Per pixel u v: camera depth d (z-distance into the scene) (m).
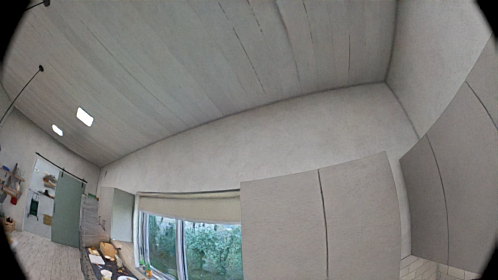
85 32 0.285
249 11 0.591
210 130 1.407
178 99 1.160
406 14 0.255
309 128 1.041
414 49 0.372
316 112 1.078
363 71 0.896
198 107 1.275
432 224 0.219
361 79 0.973
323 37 0.713
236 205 1.023
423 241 0.242
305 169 0.922
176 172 1.334
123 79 0.827
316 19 0.606
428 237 0.214
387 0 0.289
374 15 0.444
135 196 1.462
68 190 1.425
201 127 1.481
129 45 0.598
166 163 1.457
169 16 0.528
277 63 0.928
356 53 0.766
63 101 0.635
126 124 1.349
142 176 1.562
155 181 1.409
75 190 1.685
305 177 0.576
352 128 0.908
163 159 1.511
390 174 0.421
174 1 0.449
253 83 1.086
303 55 0.858
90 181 2.362
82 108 0.891
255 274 0.444
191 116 1.374
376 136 0.804
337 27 0.624
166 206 1.250
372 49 0.693
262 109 1.286
